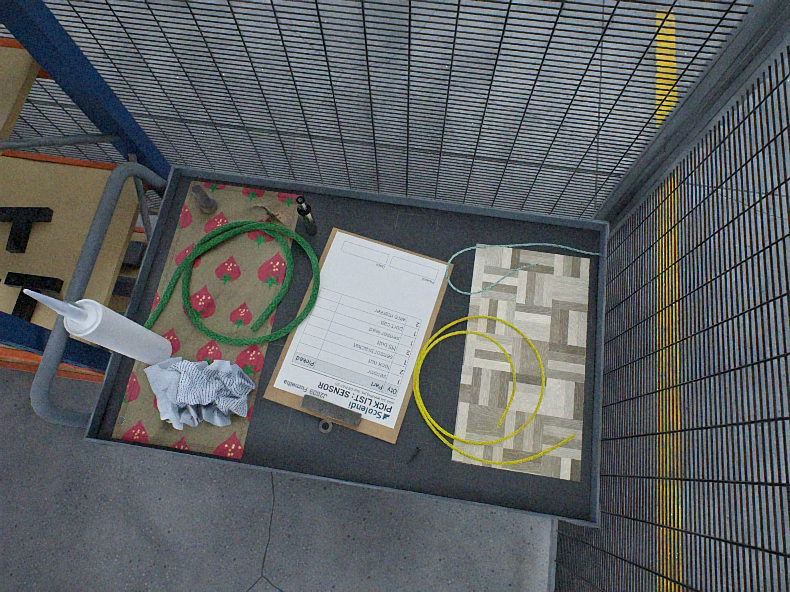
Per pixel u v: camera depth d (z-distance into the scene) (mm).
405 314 888
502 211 925
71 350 979
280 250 931
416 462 817
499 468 811
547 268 913
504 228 940
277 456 822
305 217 867
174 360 857
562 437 824
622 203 1217
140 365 870
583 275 908
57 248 1203
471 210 940
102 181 1257
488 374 857
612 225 1291
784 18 710
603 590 1064
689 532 778
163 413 828
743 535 666
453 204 929
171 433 835
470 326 883
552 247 927
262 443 829
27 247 1205
